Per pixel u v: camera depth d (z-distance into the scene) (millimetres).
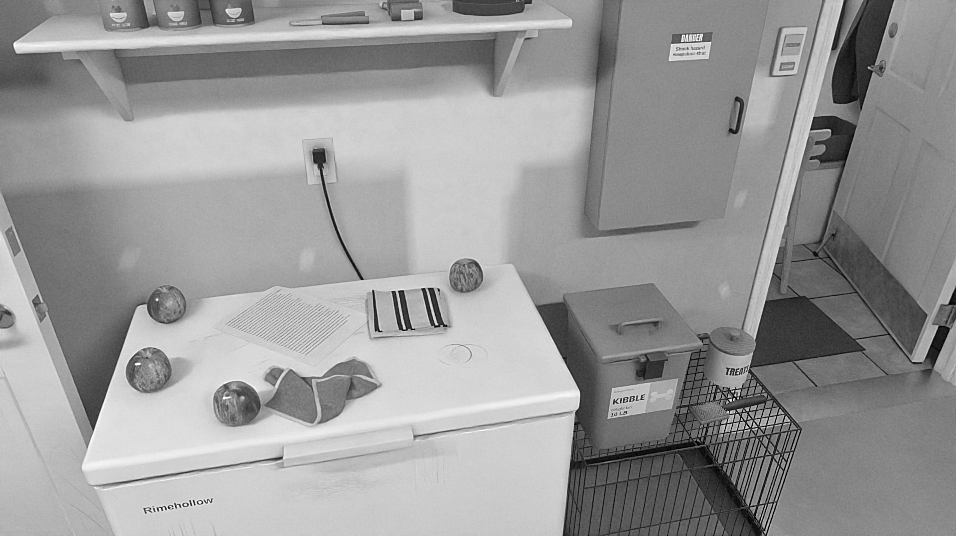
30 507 1728
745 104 1709
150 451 1263
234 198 1657
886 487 2289
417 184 1742
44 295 1675
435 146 1701
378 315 1600
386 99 1615
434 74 1611
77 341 1756
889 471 2348
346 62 1554
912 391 2687
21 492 1700
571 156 1798
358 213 1747
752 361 2841
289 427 1317
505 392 1405
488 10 1390
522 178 1799
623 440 1764
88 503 1731
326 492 1397
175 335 1564
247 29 1283
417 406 1368
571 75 1686
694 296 2136
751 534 2116
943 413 2591
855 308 3182
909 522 2170
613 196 1762
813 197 3554
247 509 1373
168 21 1259
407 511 1478
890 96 3039
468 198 1794
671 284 2091
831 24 1760
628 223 1814
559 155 1788
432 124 1671
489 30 1350
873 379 2751
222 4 1273
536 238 1902
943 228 2661
